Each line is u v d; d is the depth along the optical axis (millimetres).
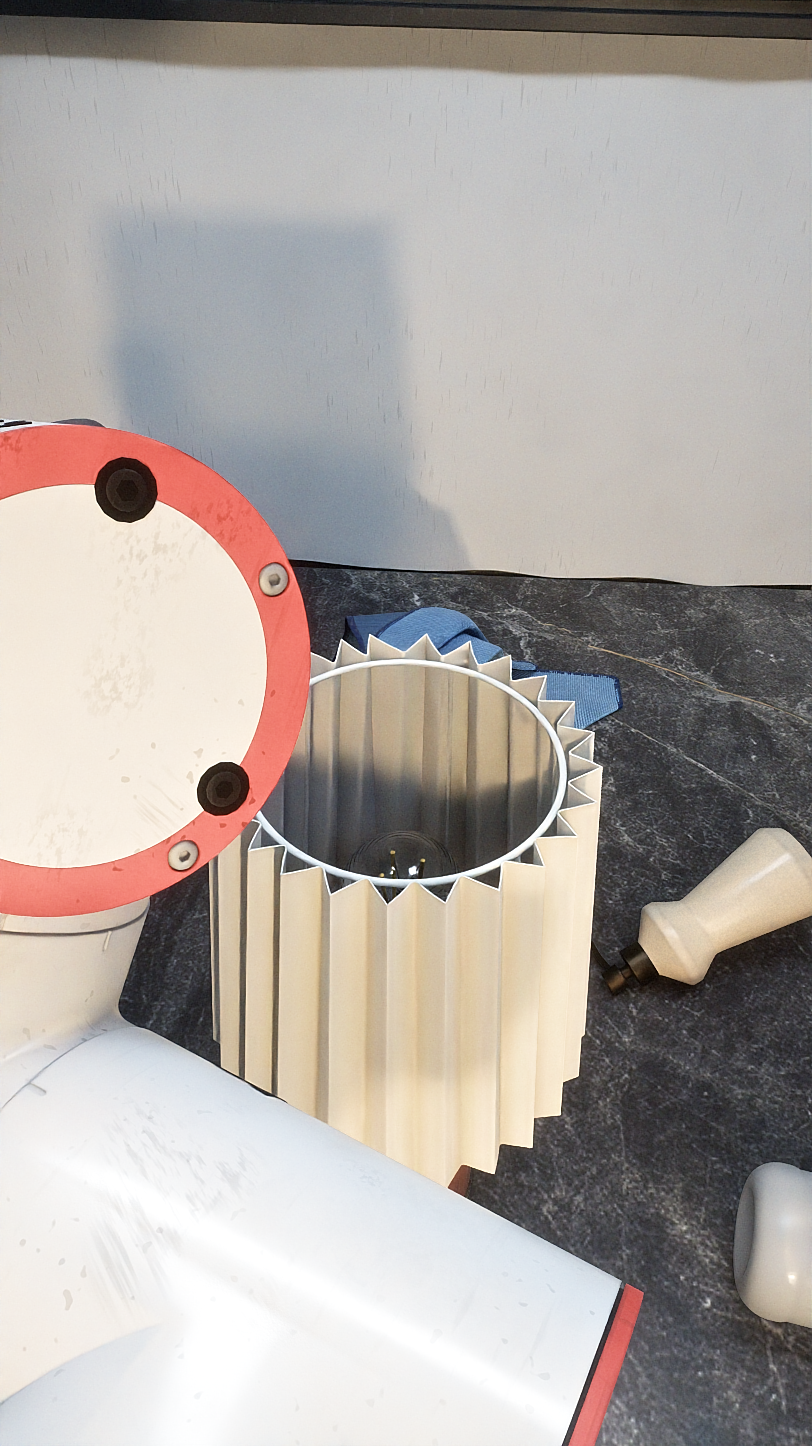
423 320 1040
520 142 937
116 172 967
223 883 447
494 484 1164
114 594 168
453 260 1002
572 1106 746
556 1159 717
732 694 1080
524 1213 690
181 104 932
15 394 1125
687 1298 654
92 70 914
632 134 923
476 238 990
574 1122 737
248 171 968
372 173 957
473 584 1216
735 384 1066
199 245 1011
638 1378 621
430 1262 161
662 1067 769
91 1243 159
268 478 1178
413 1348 149
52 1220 161
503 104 917
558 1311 157
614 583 1223
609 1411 608
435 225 981
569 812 428
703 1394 615
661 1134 732
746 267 993
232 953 476
